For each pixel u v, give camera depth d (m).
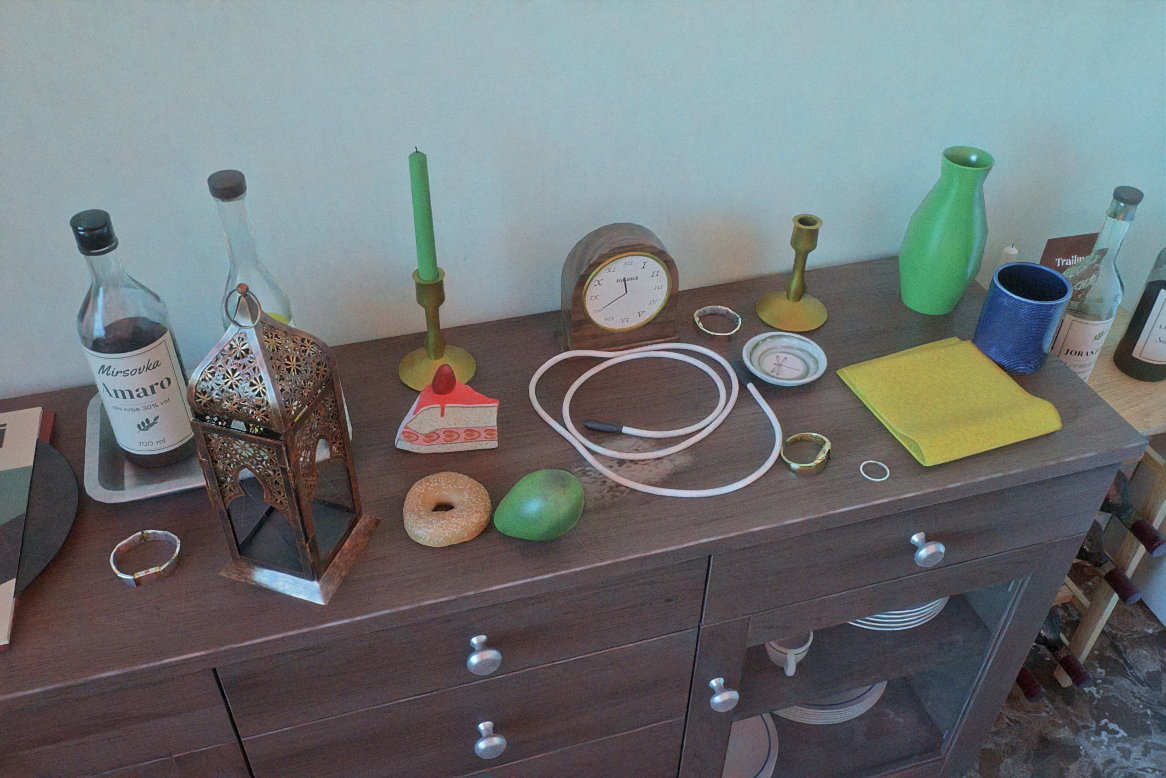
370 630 0.921
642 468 1.060
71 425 1.096
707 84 1.161
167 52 0.970
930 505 1.080
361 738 1.040
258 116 1.033
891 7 1.169
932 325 1.267
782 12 1.133
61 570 0.942
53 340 1.120
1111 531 2.026
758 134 1.223
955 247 1.208
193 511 1.002
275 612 0.909
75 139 0.995
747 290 1.320
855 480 1.052
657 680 1.136
